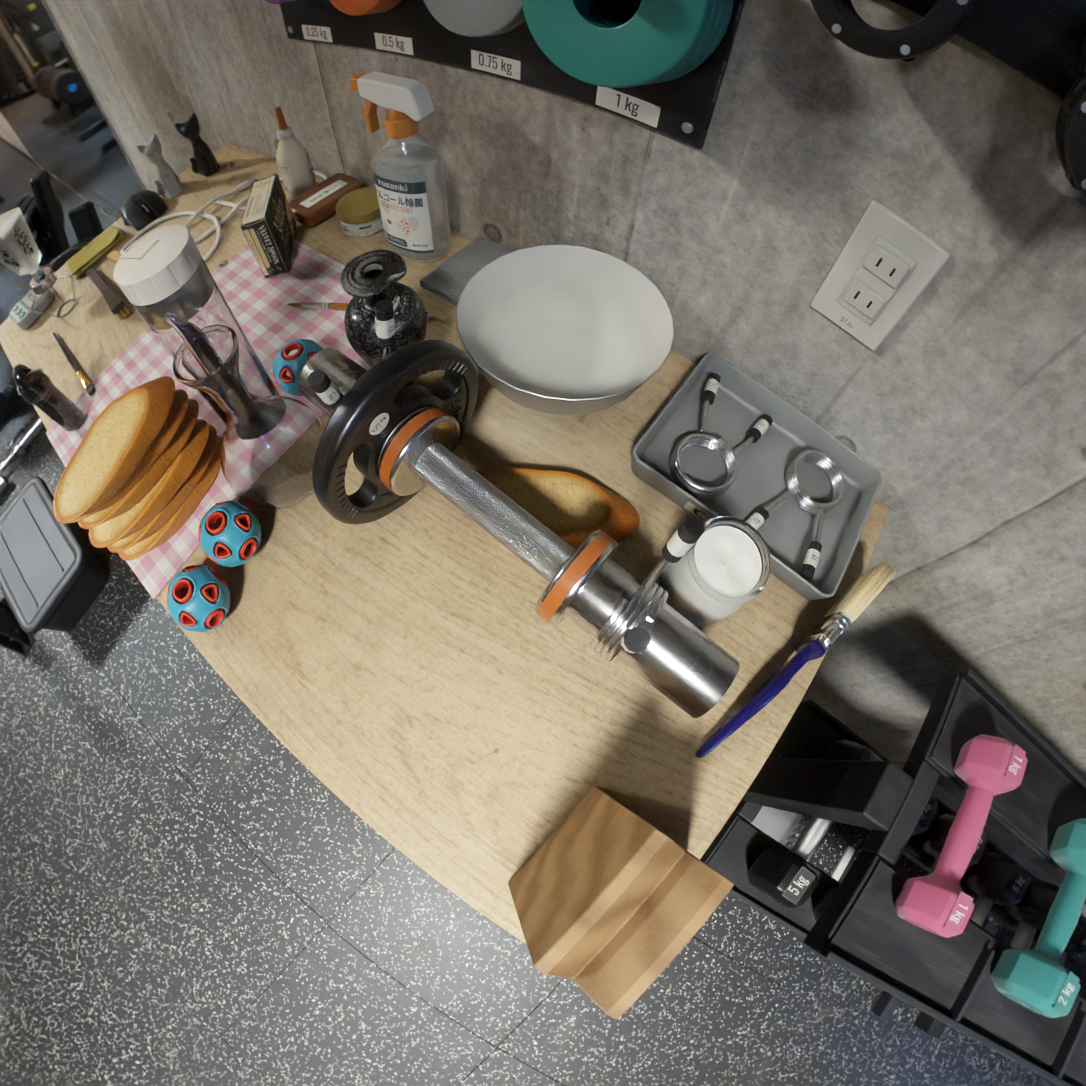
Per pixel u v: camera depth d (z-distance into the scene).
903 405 0.398
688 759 0.397
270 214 0.497
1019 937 0.527
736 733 0.405
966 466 0.387
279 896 0.980
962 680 0.421
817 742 0.720
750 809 0.688
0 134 2.305
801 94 0.253
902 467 0.448
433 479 0.379
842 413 0.459
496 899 0.354
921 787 0.388
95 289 0.572
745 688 0.418
